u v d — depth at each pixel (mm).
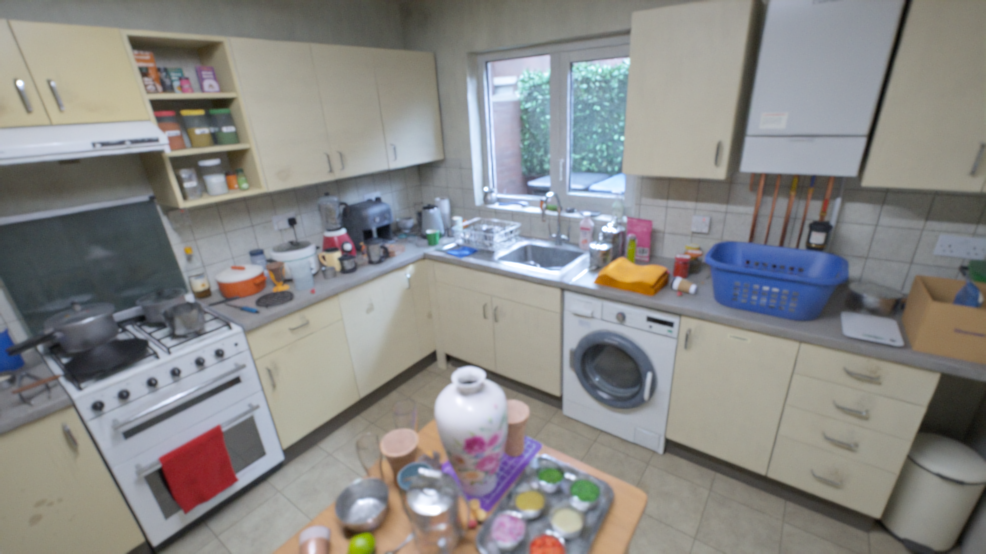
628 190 2605
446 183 3297
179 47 2029
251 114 2060
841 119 1606
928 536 1714
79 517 1614
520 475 1256
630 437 2358
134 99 1706
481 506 1188
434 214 2992
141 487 1755
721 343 1863
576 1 2292
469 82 2889
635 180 2555
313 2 2505
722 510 1969
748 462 1980
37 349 1816
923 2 1377
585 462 2269
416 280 2818
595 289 2121
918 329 1473
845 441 1705
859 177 1861
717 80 1774
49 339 1674
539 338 2482
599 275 2138
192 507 1872
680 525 1911
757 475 2040
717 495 2043
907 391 1528
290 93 2188
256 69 2040
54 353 1766
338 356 2430
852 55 1530
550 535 1062
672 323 1976
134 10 1891
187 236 2219
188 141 2139
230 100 2072
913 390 1517
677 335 1986
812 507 1937
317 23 2547
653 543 1841
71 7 1738
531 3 2437
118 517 1716
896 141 1524
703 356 1932
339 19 2651
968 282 1445
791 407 1783
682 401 2073
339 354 2433
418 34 2971
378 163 2706
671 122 1931
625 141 2079
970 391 1889
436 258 2736
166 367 1750
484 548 1074
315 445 2487
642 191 2434
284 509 2095
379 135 2672
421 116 2916
